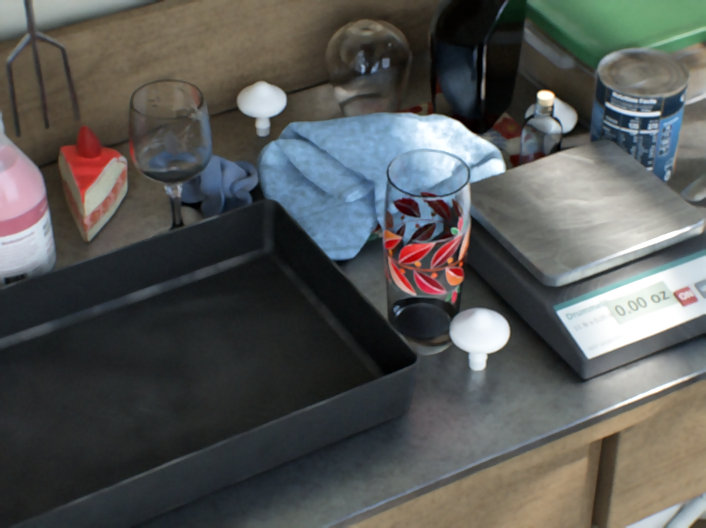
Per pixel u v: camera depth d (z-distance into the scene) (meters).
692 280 1.437
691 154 1.656
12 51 1.553
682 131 1.689
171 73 1.659
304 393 1.371
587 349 1.377
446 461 1.313
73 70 1.599
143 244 1.449
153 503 1.250
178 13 1.622
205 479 1.265
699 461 1.503
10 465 1.307
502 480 1.365
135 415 1.351
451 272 1.357
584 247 1.425
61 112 1.619
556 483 1.408
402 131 1.618
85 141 1.522
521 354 1.416
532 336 1.434
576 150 1.543
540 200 1.480
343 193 1.546
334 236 1.519
